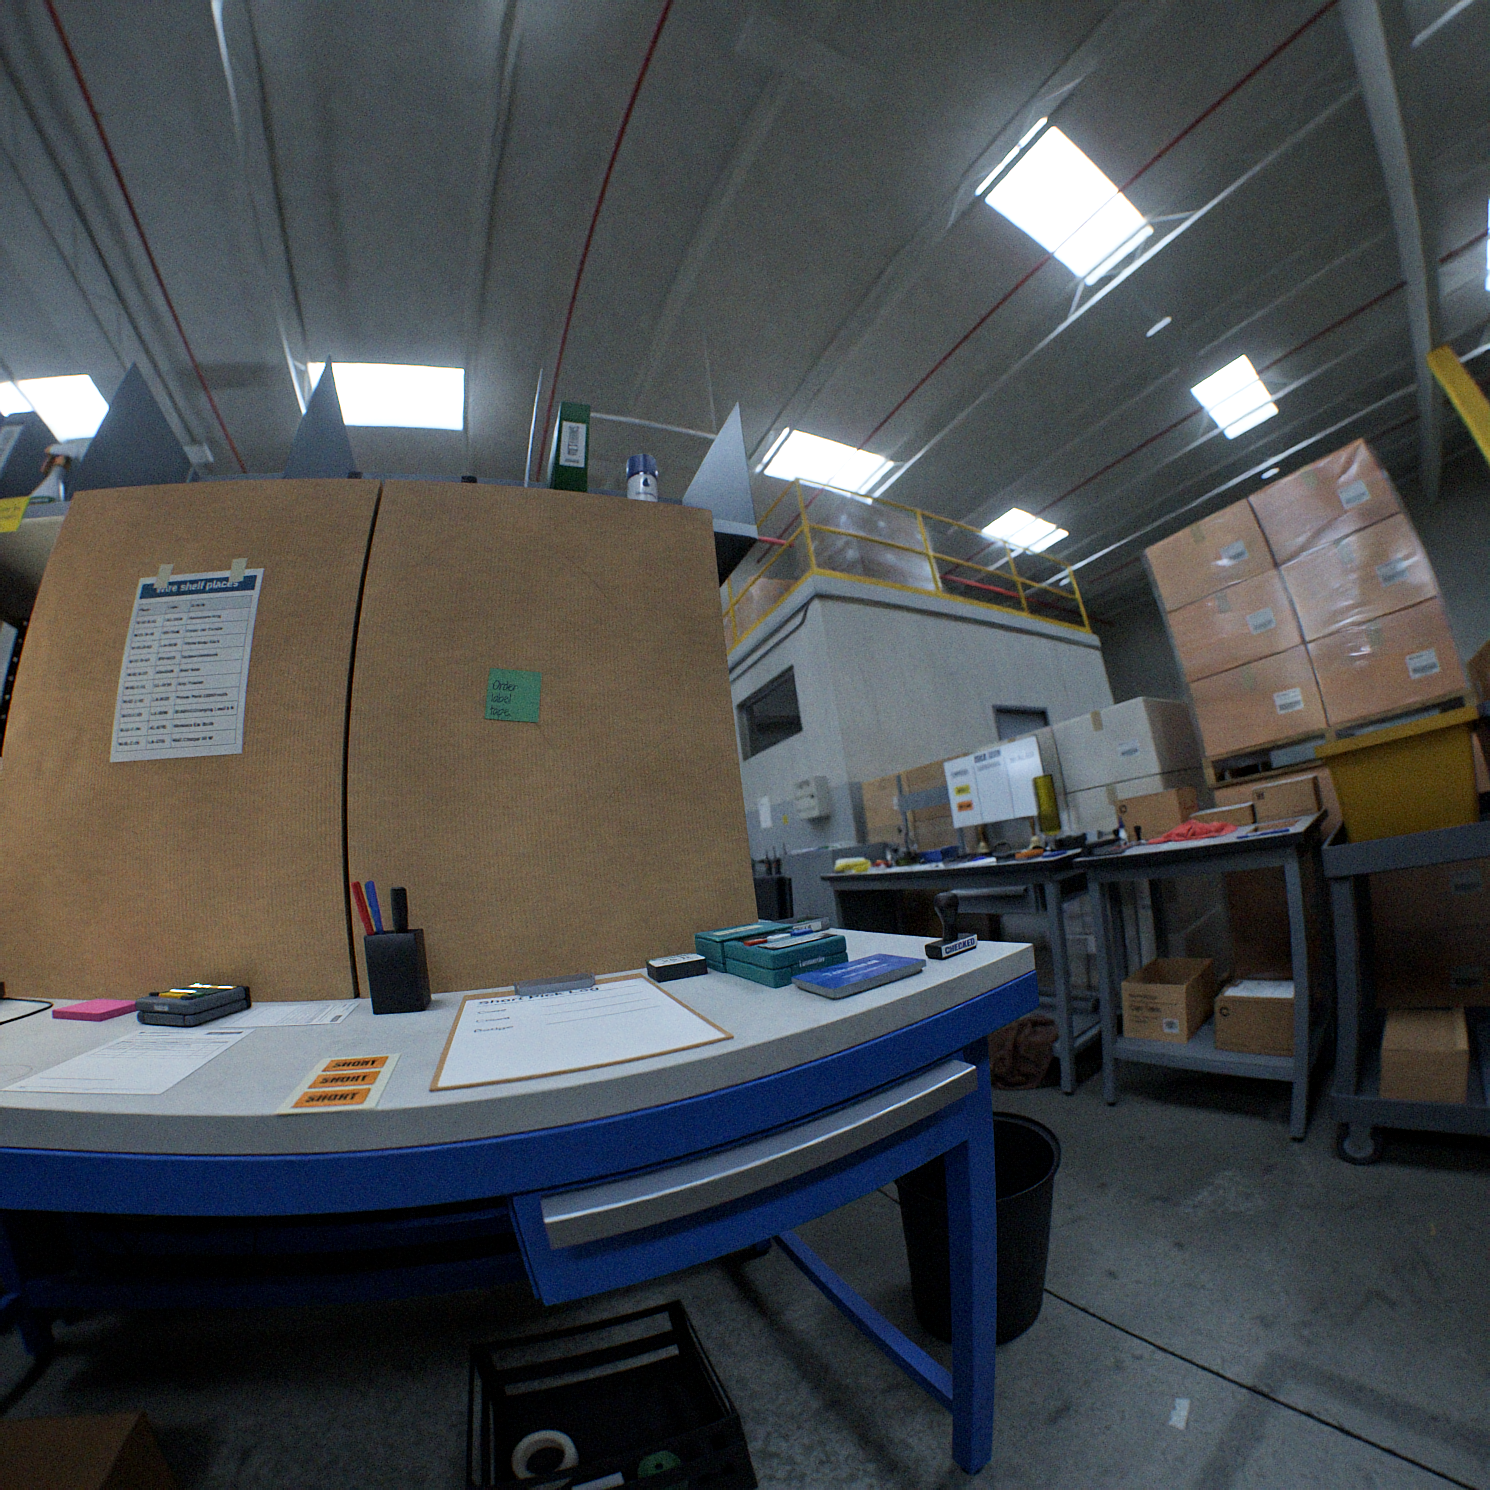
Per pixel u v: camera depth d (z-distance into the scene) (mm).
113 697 427
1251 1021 1075
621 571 825
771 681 4845
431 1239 870
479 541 727
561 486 994
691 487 1469
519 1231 275
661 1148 317
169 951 414
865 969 508
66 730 383
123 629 444
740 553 1171
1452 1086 525
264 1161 198
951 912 558
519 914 646
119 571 445
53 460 480
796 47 2218
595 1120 307
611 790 742
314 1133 222
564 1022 443
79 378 3261
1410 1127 555
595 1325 627
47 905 332
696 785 802
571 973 657
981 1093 513
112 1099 167
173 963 414
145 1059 236
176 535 497
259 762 525
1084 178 3904
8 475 414
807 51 2253
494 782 670
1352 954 774
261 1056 298
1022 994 502
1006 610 5264
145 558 469
